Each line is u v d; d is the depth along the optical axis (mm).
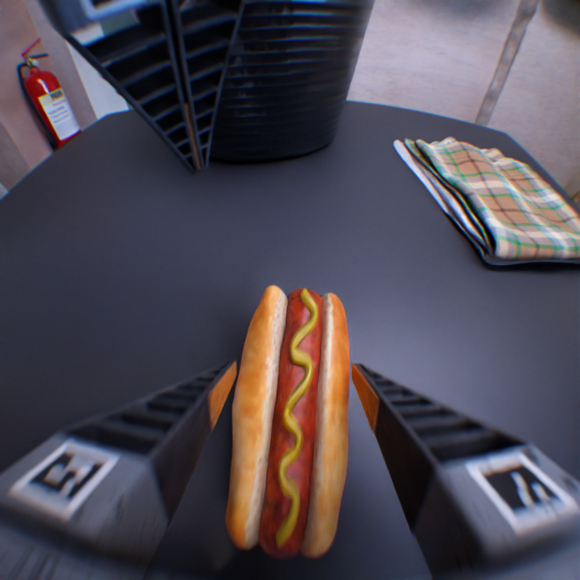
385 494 125
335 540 110
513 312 196
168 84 82
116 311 201
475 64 611
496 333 185
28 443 130
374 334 189
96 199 306
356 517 118
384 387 103
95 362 173
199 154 130
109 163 371
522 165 330
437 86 712
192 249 242
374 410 95
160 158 363
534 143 752
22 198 335
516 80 602
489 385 160
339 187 300
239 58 202
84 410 150
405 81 729
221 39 80
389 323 194
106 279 222
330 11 176
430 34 580
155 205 287
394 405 91
